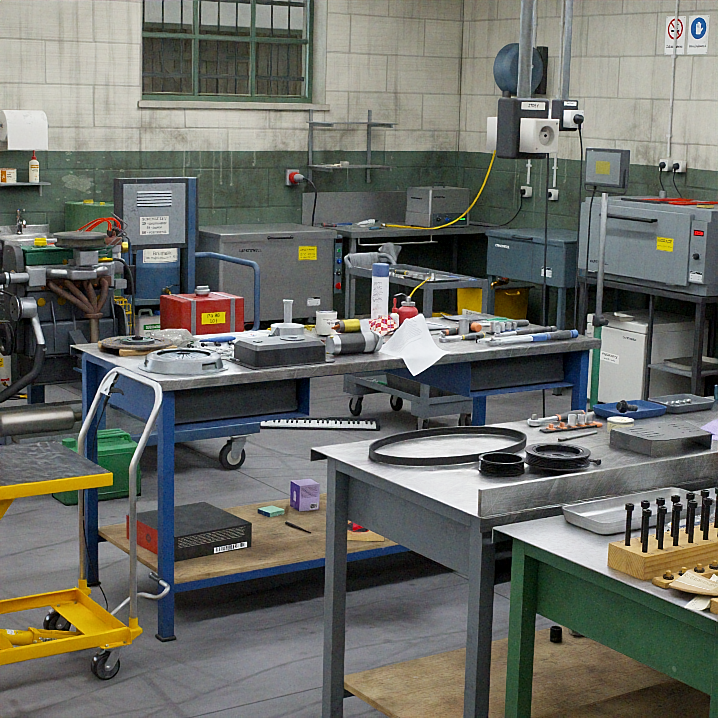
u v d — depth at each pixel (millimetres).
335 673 3652
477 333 5304
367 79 9626
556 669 3784
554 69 9227
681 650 2661
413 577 5280
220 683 4290
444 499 3154
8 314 6412
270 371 4624
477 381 5231
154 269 8568
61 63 8461
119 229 6613
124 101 8714
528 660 3016
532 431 3820
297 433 7469
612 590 2746
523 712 3033
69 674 4326
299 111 9383
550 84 9269
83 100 8573
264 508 5334
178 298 6616
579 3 8984
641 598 2682
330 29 9409
